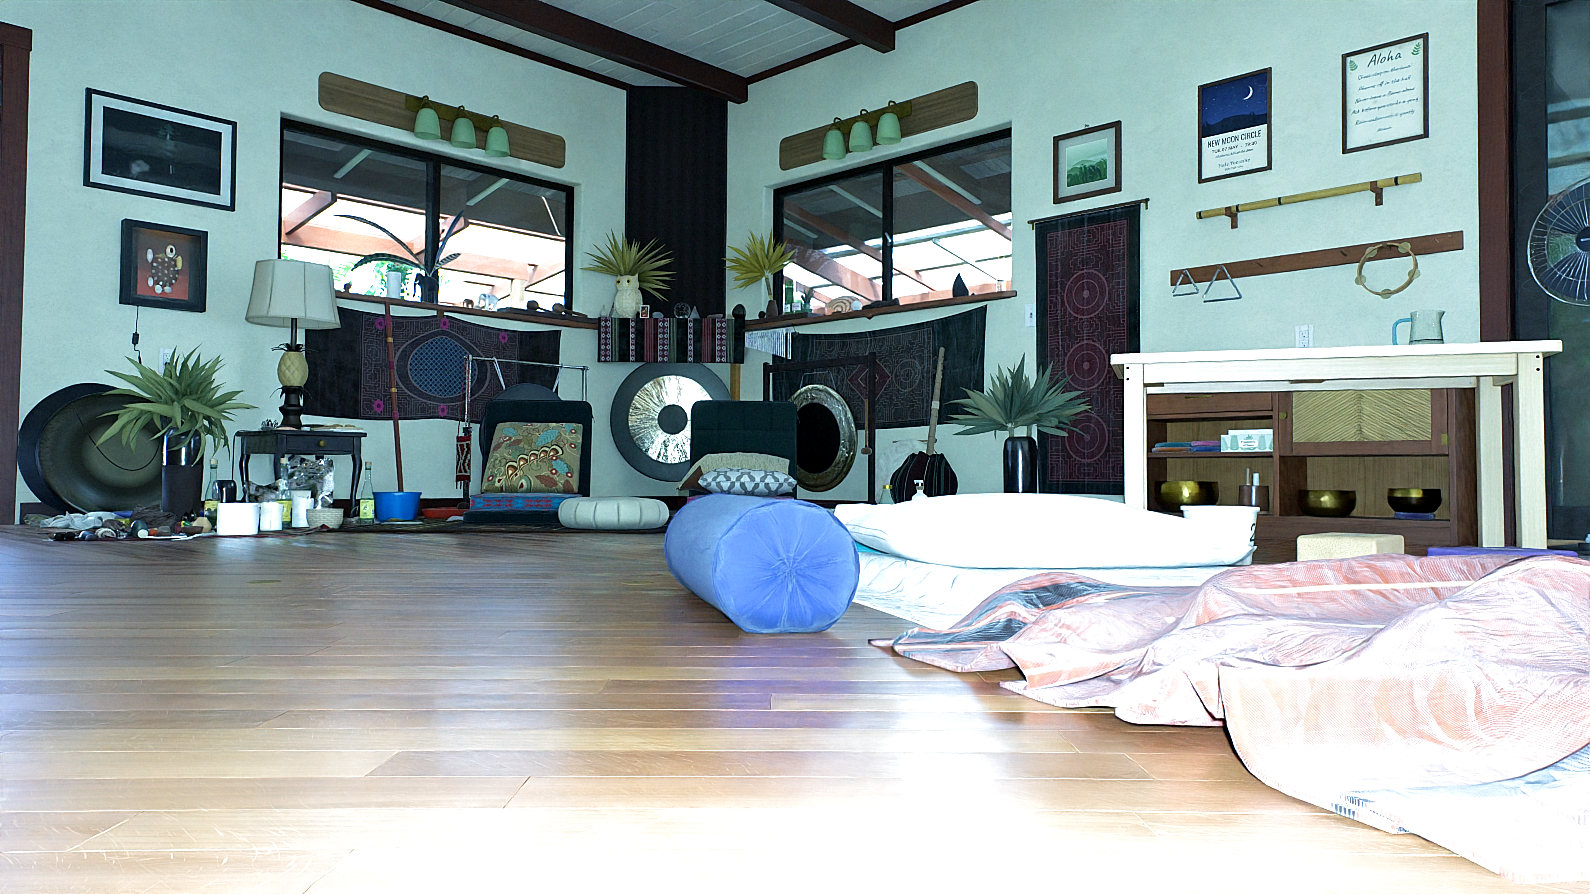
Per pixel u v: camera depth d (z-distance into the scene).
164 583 2.160
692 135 6.983
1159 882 0.587
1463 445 3.854
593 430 6.742
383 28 5.845
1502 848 0.628
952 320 5.675
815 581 1.501
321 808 0.708
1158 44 4.942
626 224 6.940
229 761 0.823
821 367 6.077
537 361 6.455
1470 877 0.604
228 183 5.258
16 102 4.674
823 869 0.600
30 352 4.697
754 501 1.605
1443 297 4.109
